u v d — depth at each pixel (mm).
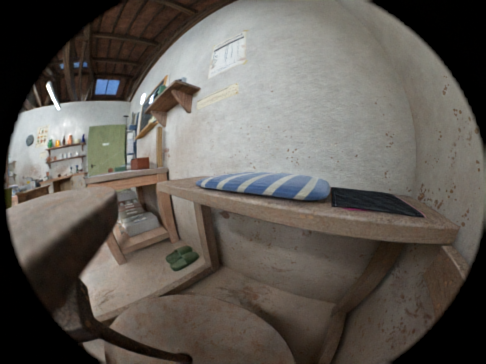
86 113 1316
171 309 331
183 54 740
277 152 511
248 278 761
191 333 230
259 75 458
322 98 358
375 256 291
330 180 420
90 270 432
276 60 390
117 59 1282
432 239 60
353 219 156
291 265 569
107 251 749
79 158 1520
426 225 74
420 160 181
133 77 2764
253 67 459
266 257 646
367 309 210
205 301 417
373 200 210
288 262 576
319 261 484
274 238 597
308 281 526
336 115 352
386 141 270
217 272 812
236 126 591
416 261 121
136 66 2254
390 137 256
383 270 235
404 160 240
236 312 368
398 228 110
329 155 404
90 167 1748
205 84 647
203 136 729
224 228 778
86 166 1735
